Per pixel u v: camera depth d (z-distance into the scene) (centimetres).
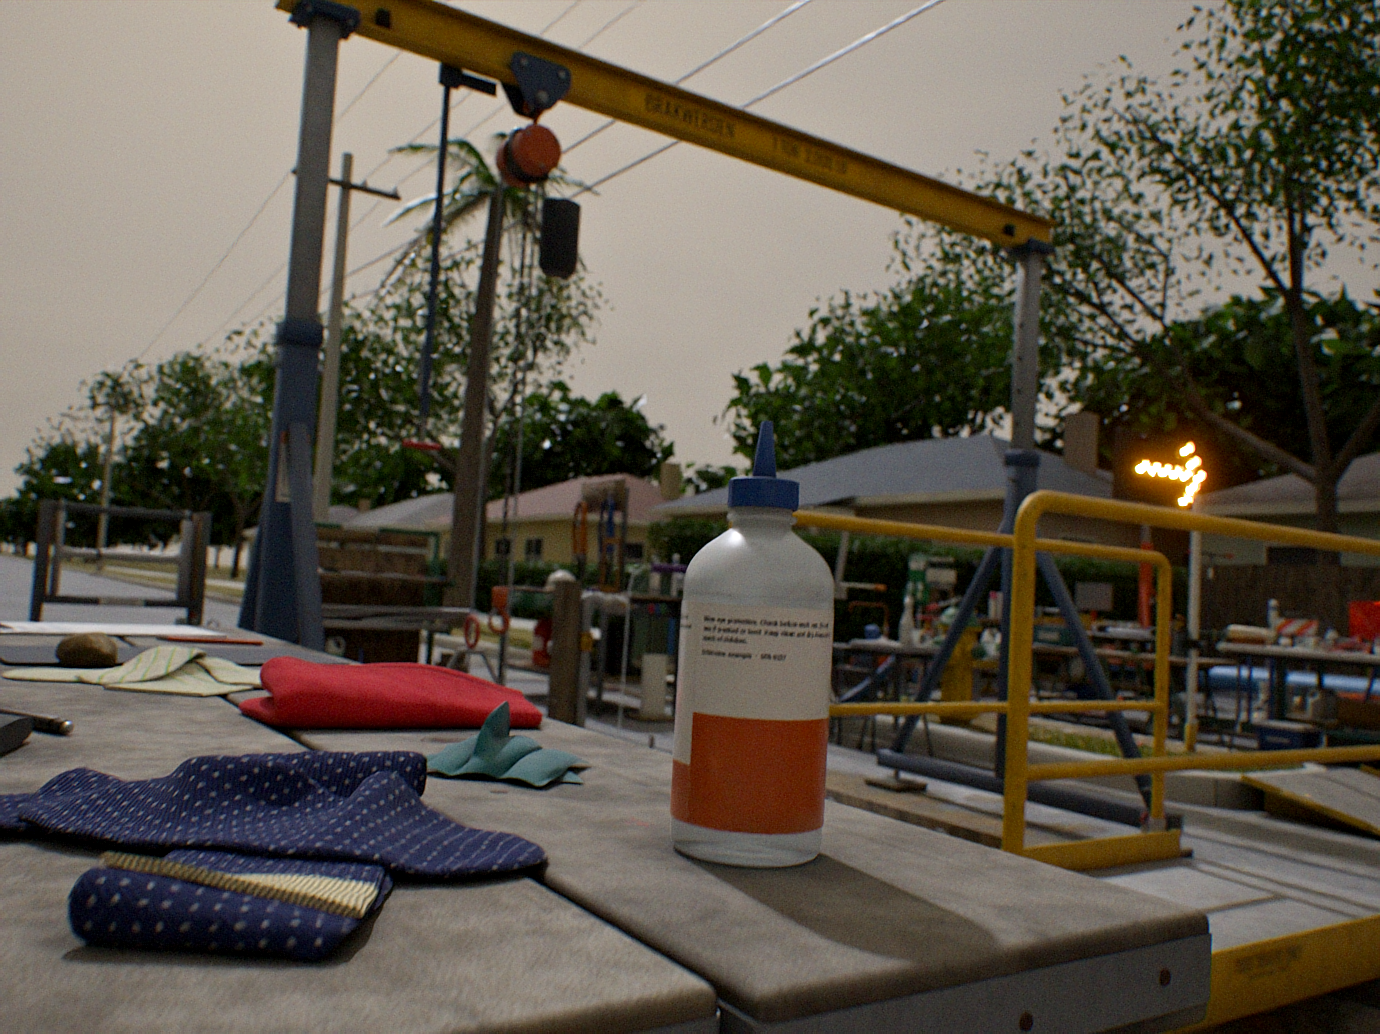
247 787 45.9
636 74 384.6
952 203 474.8
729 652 46.1
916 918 39.9
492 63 358.5
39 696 87.5
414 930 35.3
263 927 32.0
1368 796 544.3
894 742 546.3
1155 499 1203.8
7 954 31.2
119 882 32.6
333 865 39.7
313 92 323.3
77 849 42.7
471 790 59.0
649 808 56.9
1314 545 270.4
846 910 40.4
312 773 49.1
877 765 553.2
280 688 77.9
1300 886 367.6
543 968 32.5
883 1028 33.7
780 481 48.3
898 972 34.4
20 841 43.4
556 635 475.3
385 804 45.6
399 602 941.1
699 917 38.4
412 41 340.6
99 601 817.1
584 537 926.8
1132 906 43.3
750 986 32.2
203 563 856.2
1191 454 1242.5
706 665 46.7
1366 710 793.2
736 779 45.6
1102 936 39.8
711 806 46.0
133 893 32.4
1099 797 450.3
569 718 473.7
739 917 38.7
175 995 28.9
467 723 82.5
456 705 82.5
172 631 169.0
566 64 373.4
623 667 789.6
